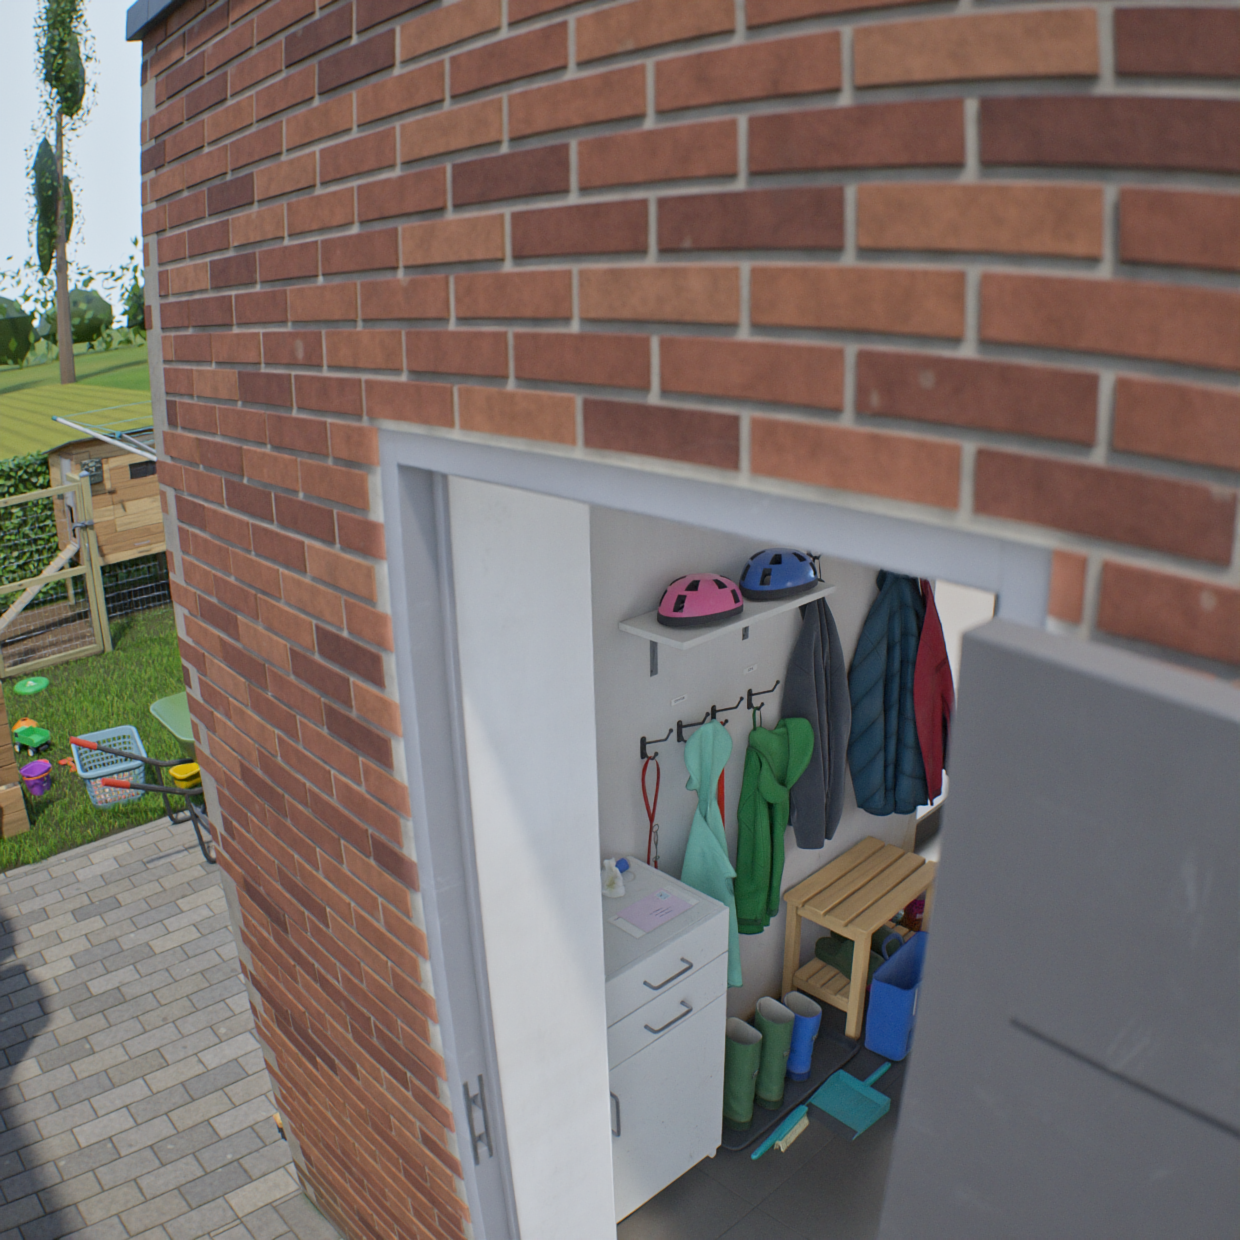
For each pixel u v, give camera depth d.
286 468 1.584
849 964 3.380
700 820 2.828
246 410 1.662
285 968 2.149
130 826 4.672
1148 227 0.614
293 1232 2.499
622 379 1.008
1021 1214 0.742
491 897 1.676
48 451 7.556
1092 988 0.665
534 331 1.090
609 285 0.992
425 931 1.589
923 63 0.702
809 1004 3.117
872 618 3.390
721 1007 2.642
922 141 0.721
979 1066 0.760
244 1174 2.686
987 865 0.726
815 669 3.164
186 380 1.850
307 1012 2.135
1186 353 0.618
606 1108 2.012
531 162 1.036
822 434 0.854
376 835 1.631
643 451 1.010
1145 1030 0.632
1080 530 0.706
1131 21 0.579
